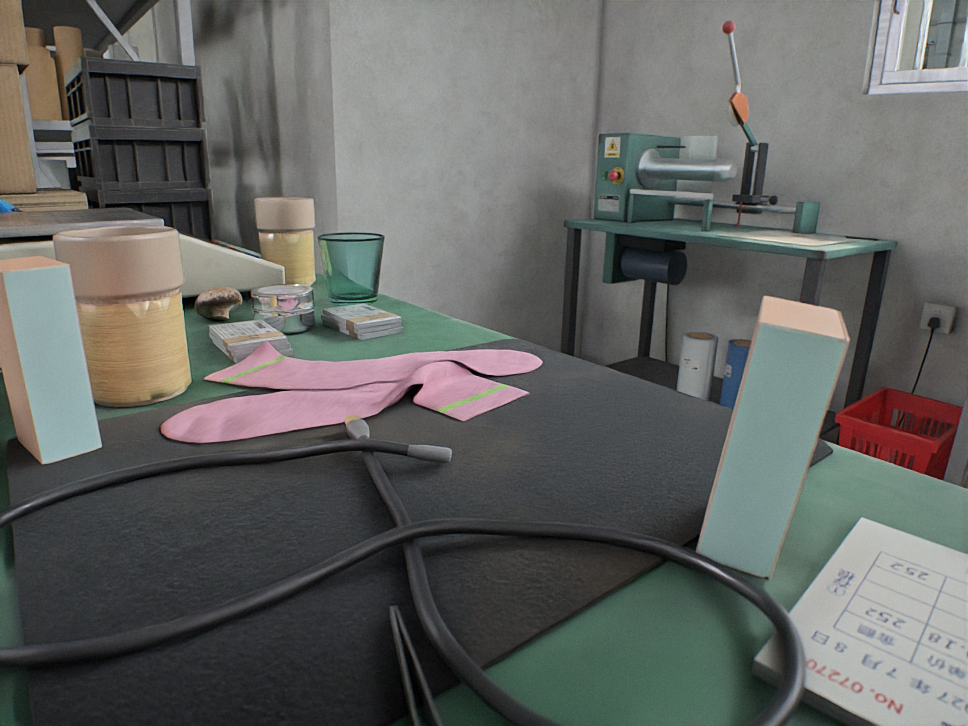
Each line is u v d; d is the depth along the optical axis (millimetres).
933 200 1909
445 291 2601
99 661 201
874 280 1949
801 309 255
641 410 434
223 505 300
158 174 1135
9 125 925
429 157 2392
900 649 210
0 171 933
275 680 198
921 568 255
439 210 2482
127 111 1077
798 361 227
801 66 2148
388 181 2306
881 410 2014
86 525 279
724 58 2365
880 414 2014
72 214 728
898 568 255
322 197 2287
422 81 2290
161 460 344
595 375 506
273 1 2342
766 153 2122
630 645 221
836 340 220
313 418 401
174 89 1115
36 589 234
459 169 2493
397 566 258
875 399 1960
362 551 252
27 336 314
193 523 284
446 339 612
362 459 352
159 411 412
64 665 198
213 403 422
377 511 299
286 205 809
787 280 2334
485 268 2707
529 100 2631
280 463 345
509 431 394
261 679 198
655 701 196
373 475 324
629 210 2222
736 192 2431
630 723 188
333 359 541
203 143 1154
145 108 1094
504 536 281
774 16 2185
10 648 195
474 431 393
